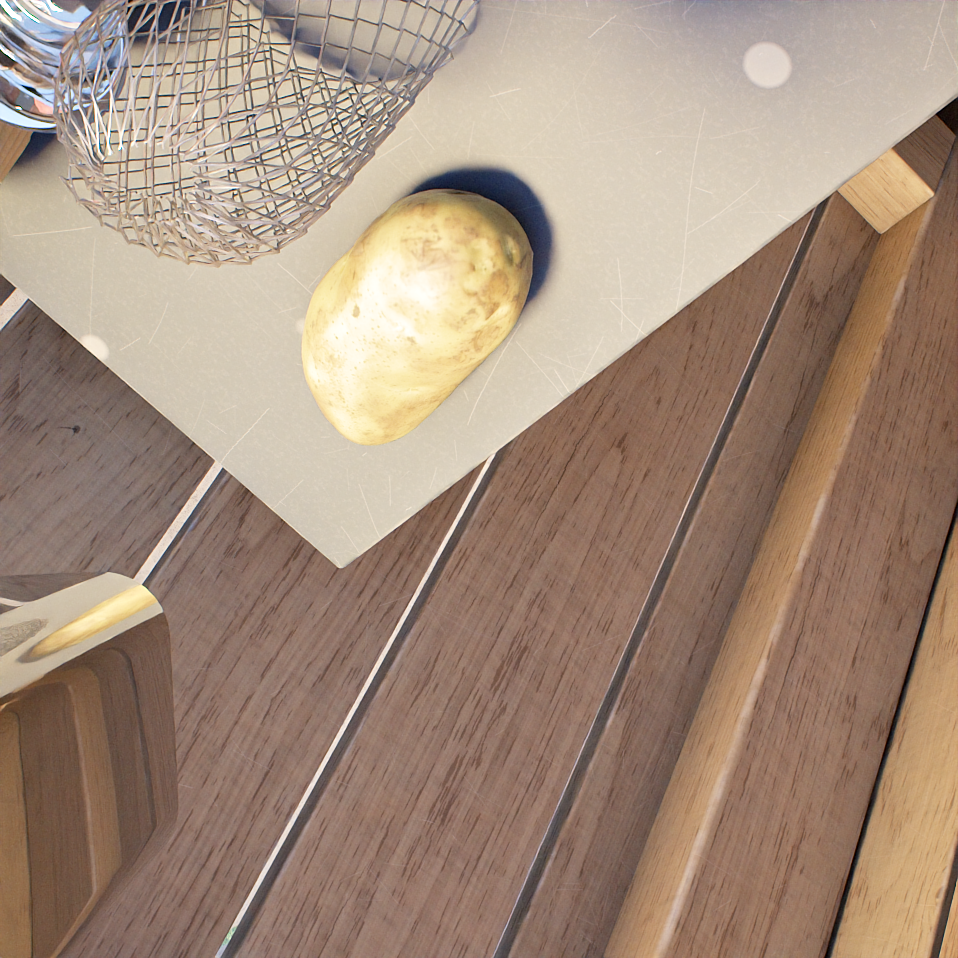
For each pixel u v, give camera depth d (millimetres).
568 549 1039
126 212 583
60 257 784
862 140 658
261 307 770
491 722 957
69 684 324
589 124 682
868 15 632
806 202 677
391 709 922
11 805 280
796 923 962
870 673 1076
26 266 792
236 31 701
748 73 655
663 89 667
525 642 992
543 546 1028
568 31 664
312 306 716
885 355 1211
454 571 983
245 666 882
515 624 993
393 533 968
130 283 782
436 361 704
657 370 1145
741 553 1123
